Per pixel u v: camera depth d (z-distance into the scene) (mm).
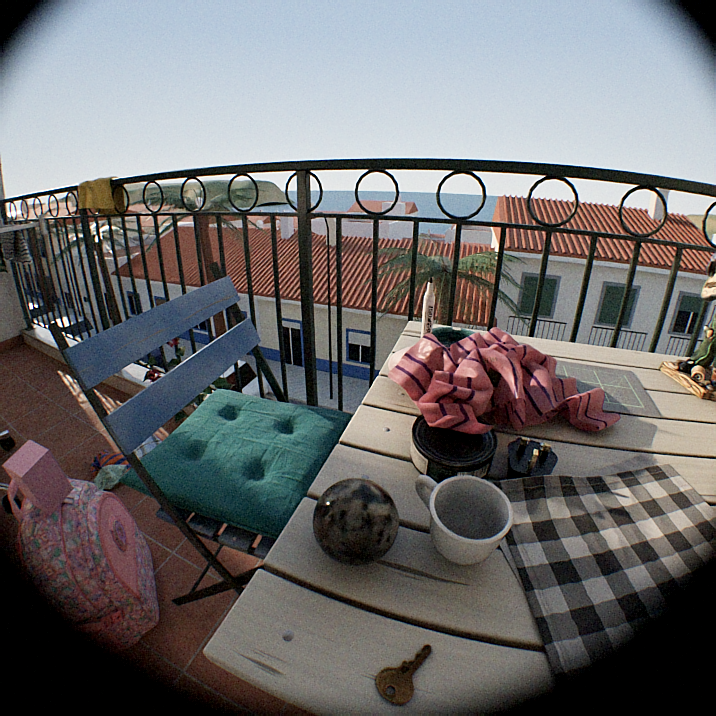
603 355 529
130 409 437
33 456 463
